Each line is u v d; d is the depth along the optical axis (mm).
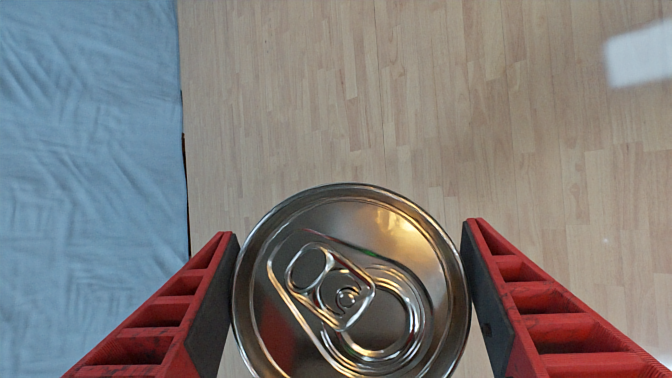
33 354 590
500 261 90
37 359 593
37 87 615
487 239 101
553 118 276
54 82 632
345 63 427
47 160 625
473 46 318
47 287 614
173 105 752
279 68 519
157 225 728
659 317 236
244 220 600
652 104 235
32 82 612
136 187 701
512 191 299
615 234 251
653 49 234
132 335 81
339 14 431
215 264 99
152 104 727
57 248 625
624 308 249
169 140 756
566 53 268
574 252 269
